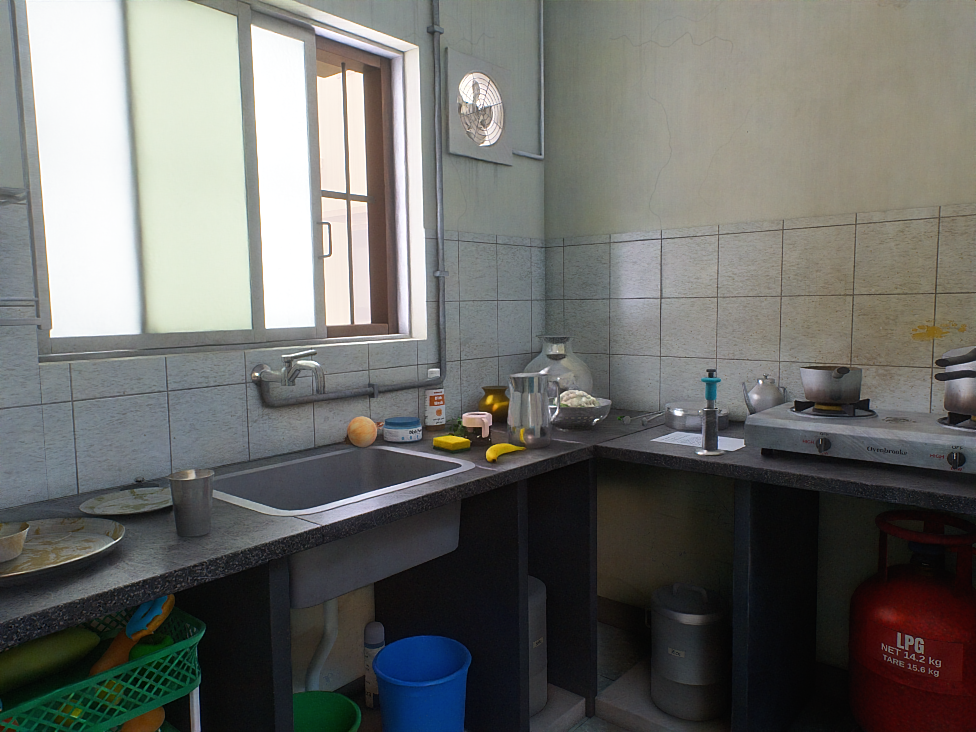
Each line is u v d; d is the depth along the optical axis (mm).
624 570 2649
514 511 1793
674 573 2518
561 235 2711
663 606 2011
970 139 1874
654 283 2471
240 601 1320
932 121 1923
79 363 1525
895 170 1986
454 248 2376
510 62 2557
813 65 2100
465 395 2454
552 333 2766
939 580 1696
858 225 2050
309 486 1826
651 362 2503
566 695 2120
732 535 2370
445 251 2345
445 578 1973
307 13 1960
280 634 1275
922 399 1983
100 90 1610
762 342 2249
